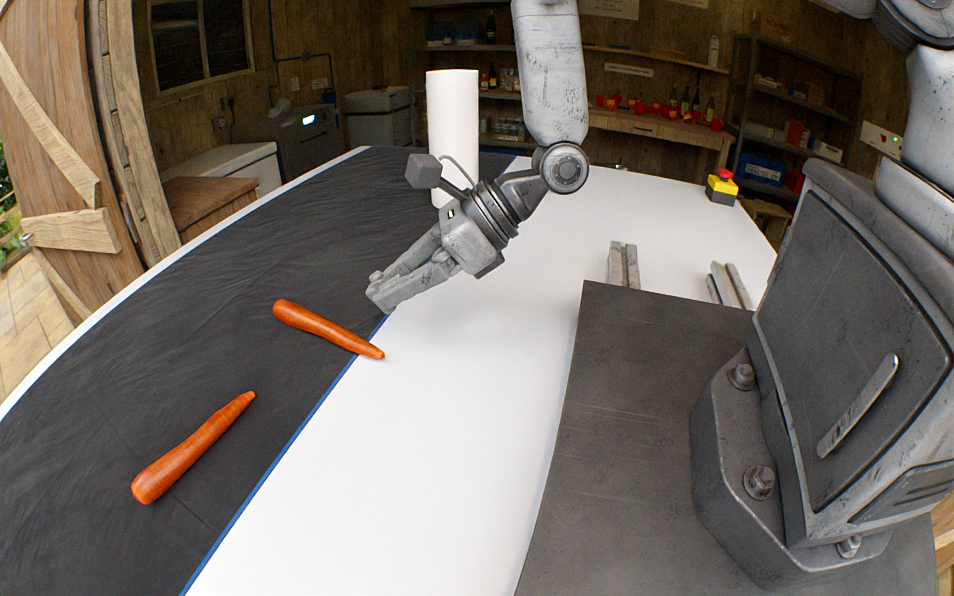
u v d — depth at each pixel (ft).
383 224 2.188
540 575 0.556
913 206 0.257
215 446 0.916
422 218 2.245
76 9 0.896
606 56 8.423
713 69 6.987
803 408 0.475
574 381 0.990
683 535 0.577
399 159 3.365
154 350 1.240
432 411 1.096
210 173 4.519
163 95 4.762
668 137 7.357
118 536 0.555
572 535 0.625
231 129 6.050
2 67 0.939
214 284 1.672
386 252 1.907
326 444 0.978
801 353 0.530
